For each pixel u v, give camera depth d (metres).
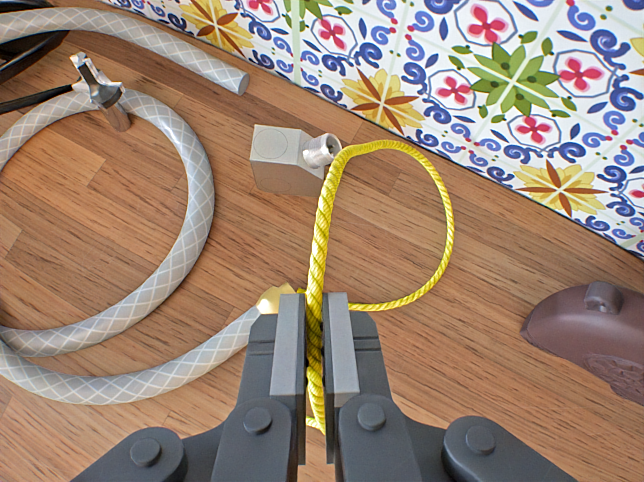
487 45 0.204
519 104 0.227
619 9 0.151
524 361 0.263
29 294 0.257
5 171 0.278
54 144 0.286
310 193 0.280
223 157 0.289
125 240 0.270
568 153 0.239
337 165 0.133
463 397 0.255
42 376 0.224
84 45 0.309
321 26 0.246
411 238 0.281
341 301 0.112
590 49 0.176
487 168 0.287
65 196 0.276
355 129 0.301
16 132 0.271
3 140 0.268
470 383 0.258
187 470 0.076
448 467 0.075
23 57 0.262
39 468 0.229
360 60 0.255
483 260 0.280
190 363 0.237
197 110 0.298
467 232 0.285
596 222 0.279
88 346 0.243
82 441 0.236
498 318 0.270
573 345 0.217
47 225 0.270
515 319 0.270
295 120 0.300
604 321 0.189
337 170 0.131
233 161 0.289
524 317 0.271
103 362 0.249
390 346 0.261
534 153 0.253
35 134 0.287
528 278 0.278
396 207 0.287
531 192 0.286
